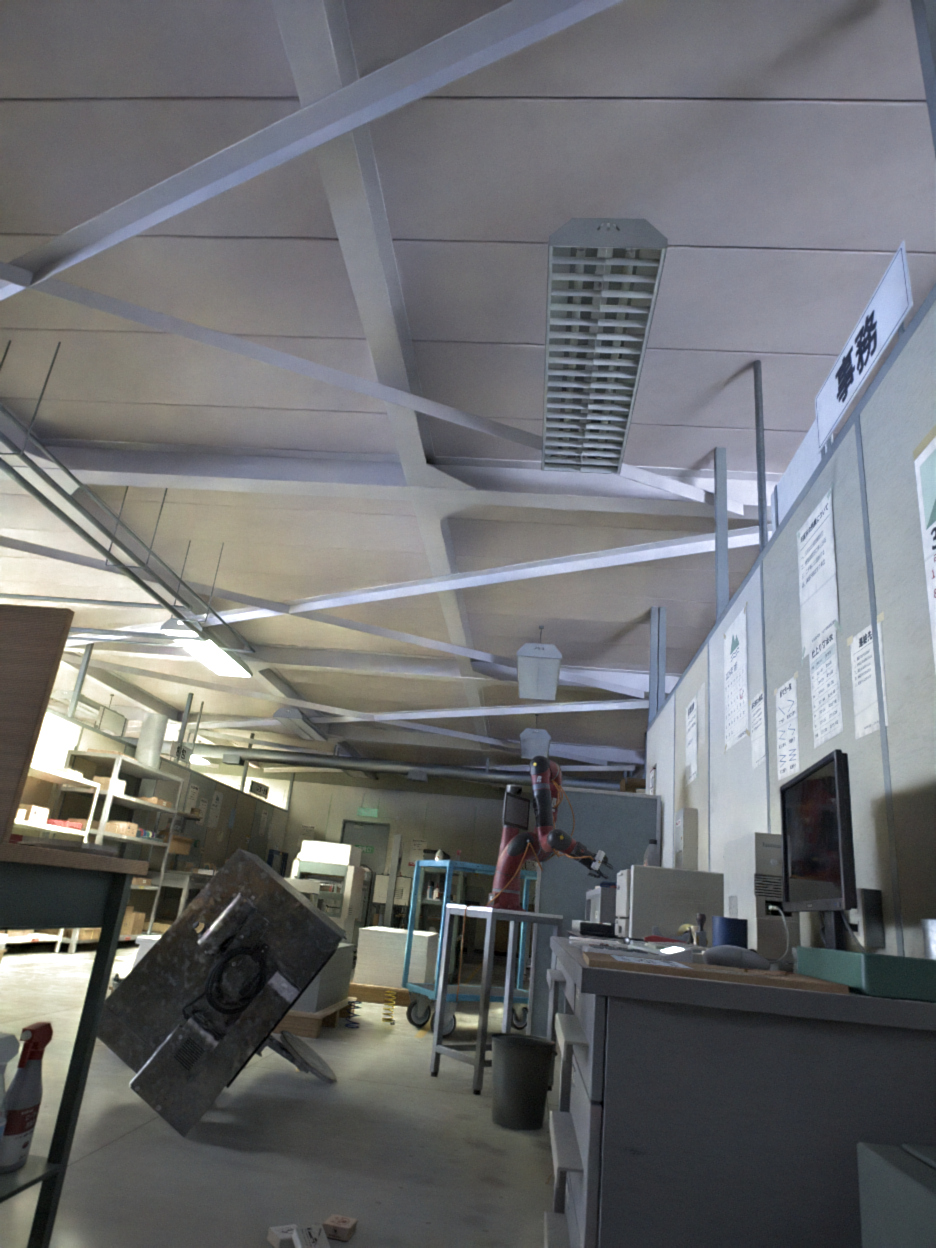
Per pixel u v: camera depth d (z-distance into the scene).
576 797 4.719
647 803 4.678
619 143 2.411
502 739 10.997
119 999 2.573
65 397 4.030
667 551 4.501
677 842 3.782
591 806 4.695
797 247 2.709
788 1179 0.921
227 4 2.135
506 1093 2.893
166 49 2.269
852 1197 0.910
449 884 4.861
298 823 14.457
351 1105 2.946
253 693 8.895
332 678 8.816
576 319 2.697
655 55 2.153
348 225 2.578
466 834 14.183
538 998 4.350
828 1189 0.915
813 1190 0.915
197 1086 2.410
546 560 4.849
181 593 6.434
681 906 2.415
